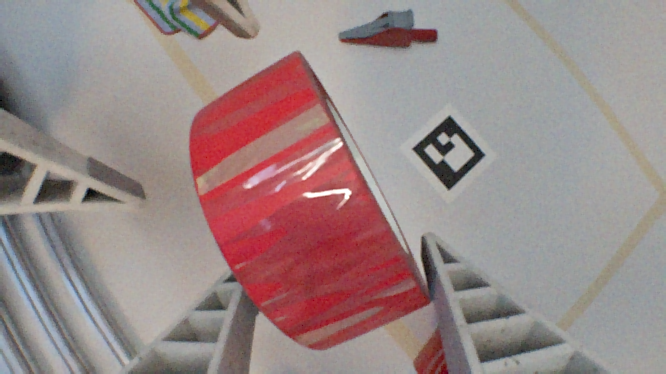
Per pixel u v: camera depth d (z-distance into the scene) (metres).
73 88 0.351
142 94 0.344
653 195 0.308
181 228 0.324
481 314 0.106
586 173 0.315
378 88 0.334
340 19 0.345
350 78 0.336
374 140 0.327
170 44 0.350
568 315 0.297
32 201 0.082
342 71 0.337
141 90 0.344
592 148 0.318
